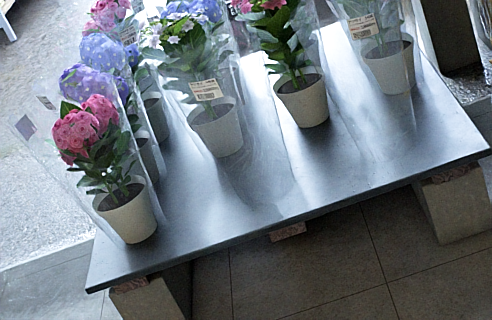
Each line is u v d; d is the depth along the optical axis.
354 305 1.818
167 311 1.929
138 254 1.866
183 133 2.353
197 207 1.951
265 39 1.994
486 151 1.699
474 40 2.556
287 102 2.044
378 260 1.923
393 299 1.786
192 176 2.099
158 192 2.094
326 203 1.753
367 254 1.959
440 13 2.502
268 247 2.144
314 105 2.040
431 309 1.712
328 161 1.903
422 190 1.798
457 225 1.850
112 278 1.819
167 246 1.849
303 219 1.760
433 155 1.755
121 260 1.872
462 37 2.548
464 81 2.516
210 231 1.834
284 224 1.763
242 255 2.158
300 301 1.903
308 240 2.103
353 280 1.895
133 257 1.863
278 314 1.892
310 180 1.860
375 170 1.792
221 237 1.795
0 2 5.556
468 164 1.748
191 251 1.793
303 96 2.010
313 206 1.762
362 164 1.834
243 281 2.056
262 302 1.954
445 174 1.757
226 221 1.845
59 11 5.559
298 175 1.900
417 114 1.934
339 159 1.892
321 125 2.072
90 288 1.824
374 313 1.770
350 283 1.890
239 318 1.934
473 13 2.680
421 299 1.751
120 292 1.872
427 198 1.805
